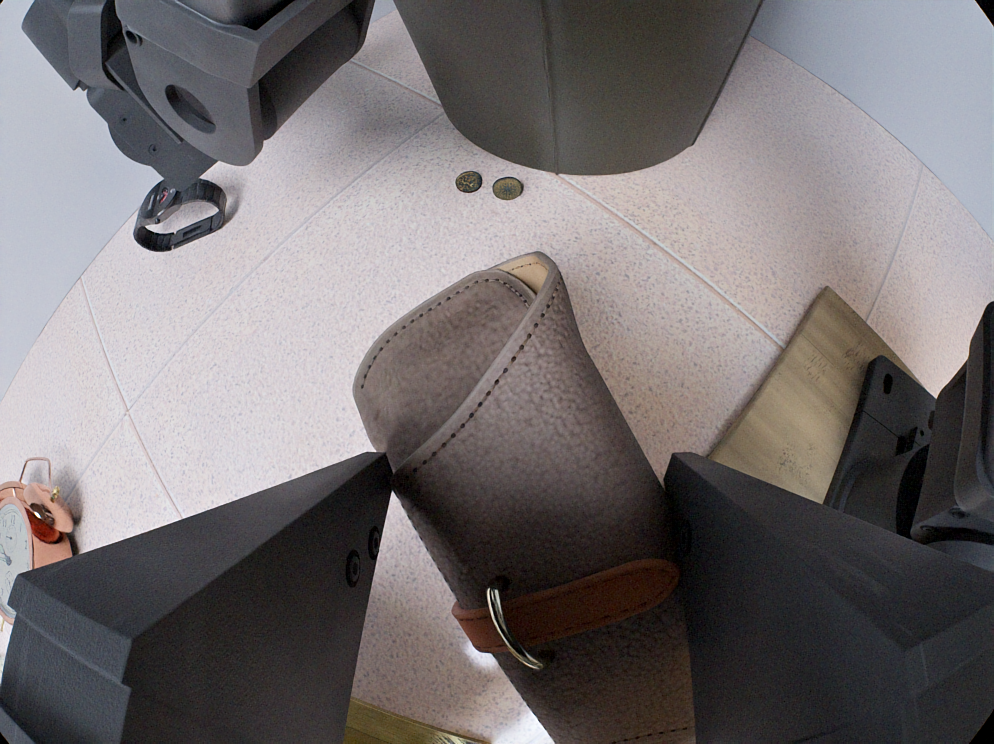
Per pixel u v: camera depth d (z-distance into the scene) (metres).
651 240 0.298
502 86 0.245
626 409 0.264
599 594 0.099
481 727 0.213
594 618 0.099
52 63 0.105
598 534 0.103
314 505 0.077
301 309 0.308
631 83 0.223
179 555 0.051
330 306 0.306
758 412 0.239
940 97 0.231
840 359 0.242
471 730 0.213
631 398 0.266
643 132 0.268
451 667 0.227
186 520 0.063
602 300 0.287
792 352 0.247
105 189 0.328
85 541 0.268
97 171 0.308
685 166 0.316
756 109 0.333
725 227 0.296
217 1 0.062
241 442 0.281
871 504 0.174
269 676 0.054
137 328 0.323
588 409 0.109
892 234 0.282
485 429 0.111
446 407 0.126
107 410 0.302
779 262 0.284
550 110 0.251
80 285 0.354
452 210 0.320
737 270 0.285
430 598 0.241
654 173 0.316
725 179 0.309
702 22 0.179
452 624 0.236
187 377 0.302
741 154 0.316
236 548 0.056
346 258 0.317
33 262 0.297
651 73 0.215
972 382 0.091
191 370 0.303
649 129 0.266
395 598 0.243
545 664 0.100
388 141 0.351
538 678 0.104
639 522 0.103
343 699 0.078
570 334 0.116
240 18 0.069
